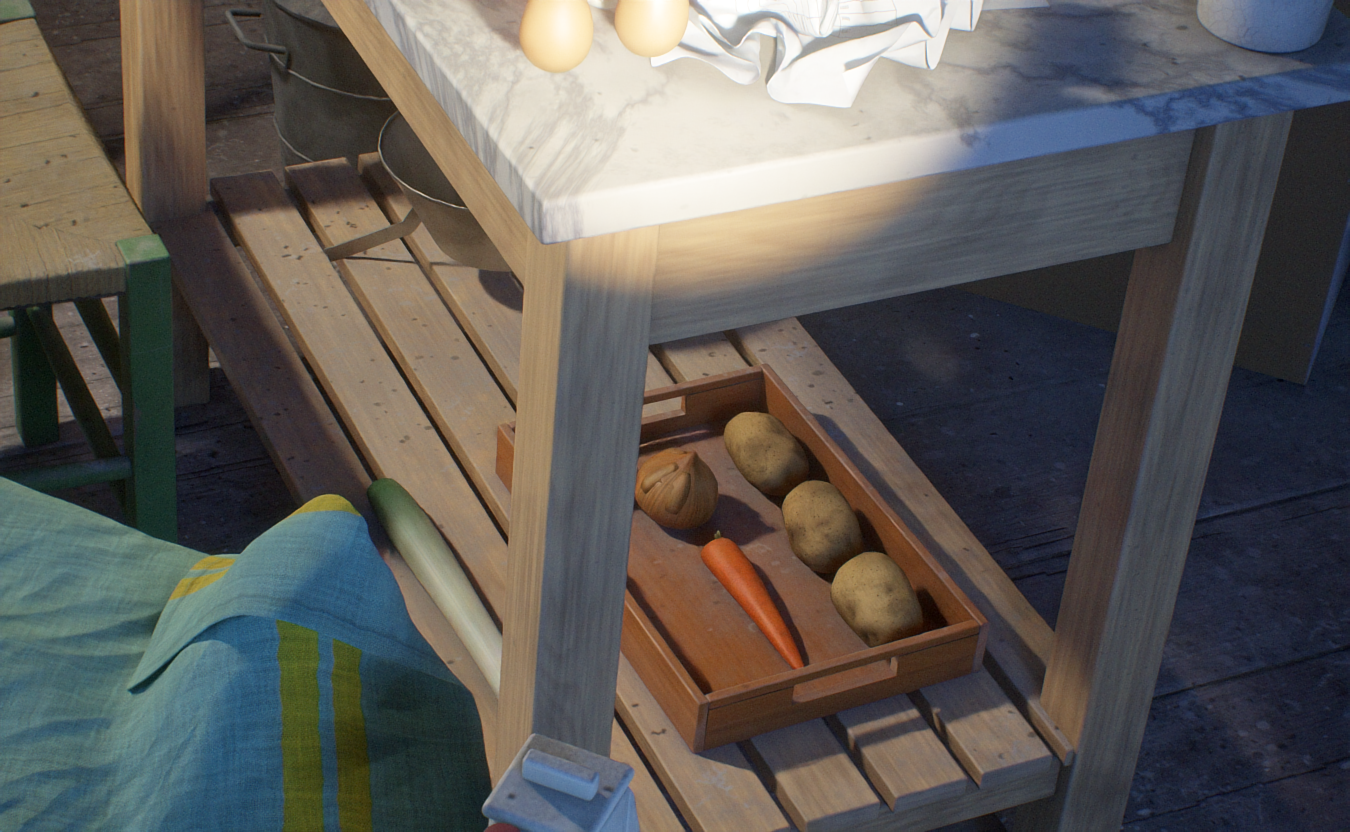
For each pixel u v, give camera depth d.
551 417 1.737
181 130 2.577
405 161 2.545
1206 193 1.862
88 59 3.271
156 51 2.520
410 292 2.564
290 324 2.525
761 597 2.222
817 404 2.480
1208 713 2.530
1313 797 2.455
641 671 2.169
